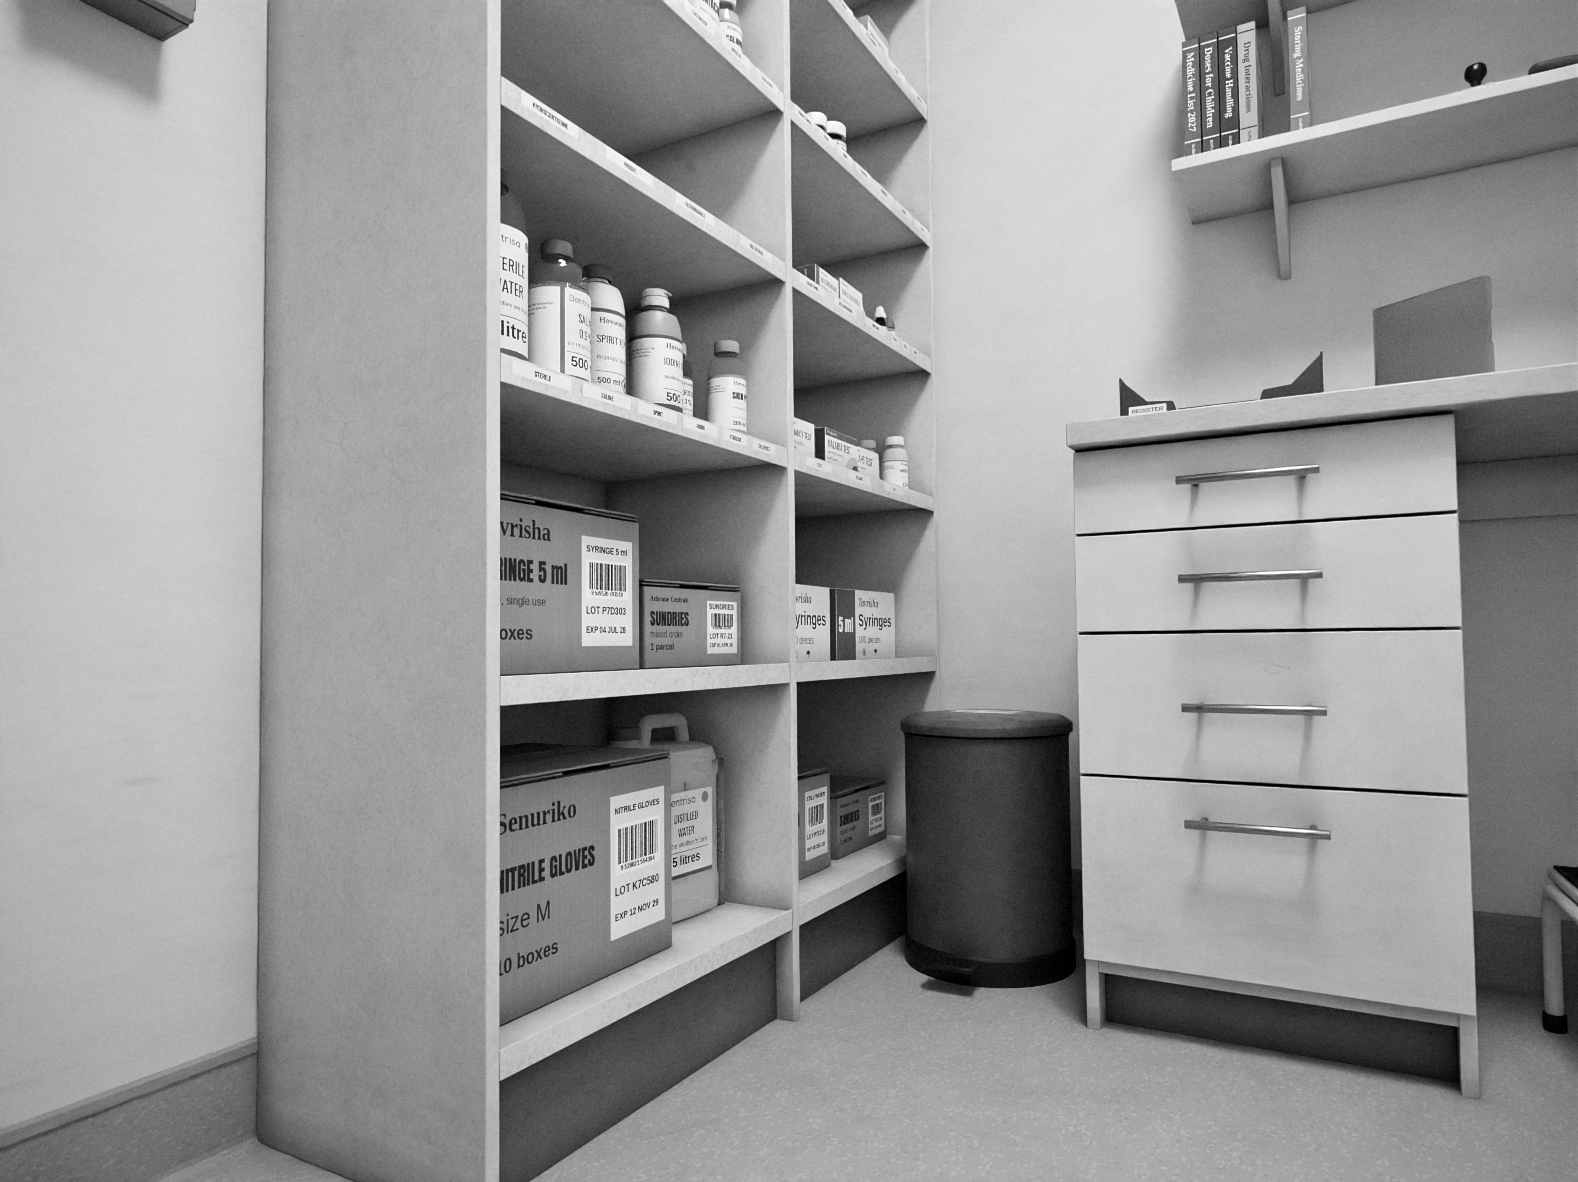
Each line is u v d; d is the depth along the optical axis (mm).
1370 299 1667
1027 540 1947
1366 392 1213
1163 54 1846
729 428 1408
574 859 1123
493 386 966
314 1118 1057
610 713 1628
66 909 953
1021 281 1969
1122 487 1384
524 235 1061
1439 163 1583
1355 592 1239
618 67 1386
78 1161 954
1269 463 1292
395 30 1042
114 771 993
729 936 1325
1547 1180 1002
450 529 979
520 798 1051
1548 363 1545
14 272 931
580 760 1185
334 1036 1044
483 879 942
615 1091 1139
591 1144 1094
